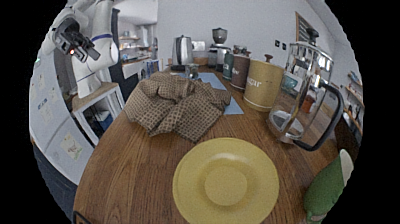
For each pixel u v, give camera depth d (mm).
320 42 457
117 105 1349
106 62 383
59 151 251
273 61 802
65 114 419
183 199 72
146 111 171
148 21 2402
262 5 460
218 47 614
